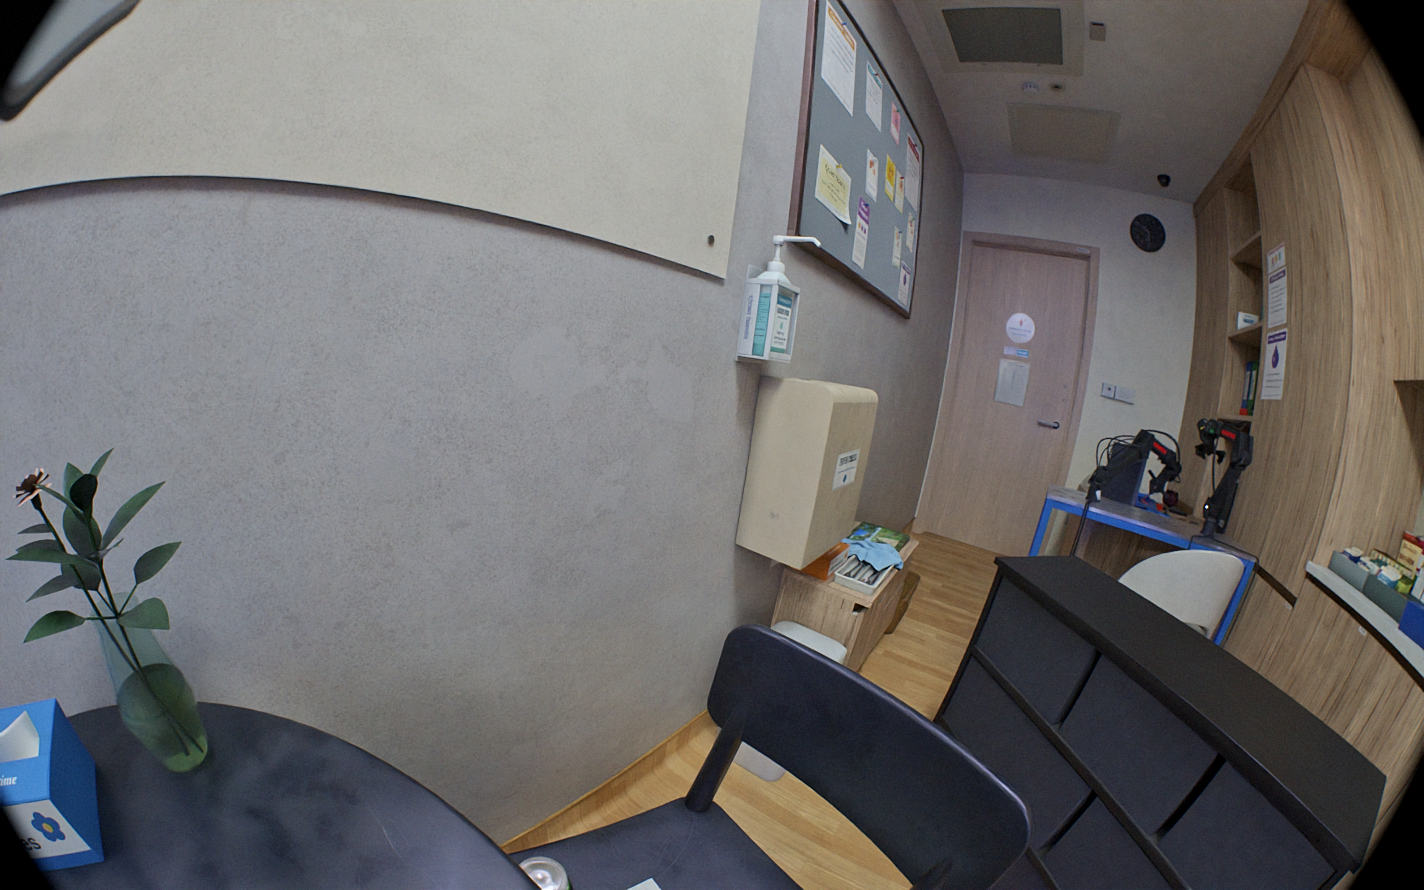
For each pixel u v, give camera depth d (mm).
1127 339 2087
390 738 460
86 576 123
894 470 2226
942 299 2442
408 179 357
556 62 428
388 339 398
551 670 685
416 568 474
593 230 556
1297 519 622
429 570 489
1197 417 1645
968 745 818
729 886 422
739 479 1008
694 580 962
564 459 624
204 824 122
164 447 226
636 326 670
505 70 386
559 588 666
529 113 431
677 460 822
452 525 505
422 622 489
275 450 324
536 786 704
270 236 271
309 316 326
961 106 1829
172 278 203
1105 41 870
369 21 247
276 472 328
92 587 123
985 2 1002
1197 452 1238
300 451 346
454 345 460
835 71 921
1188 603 867
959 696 905
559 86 445
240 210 238
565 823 792
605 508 708
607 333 630
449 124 366
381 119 309
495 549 562
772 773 1023
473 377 489
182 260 206
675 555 885
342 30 232
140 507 165
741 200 787
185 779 144
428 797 257
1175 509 1551
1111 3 660
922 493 3118
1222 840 166
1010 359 2695
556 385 585
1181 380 1859
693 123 633
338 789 228
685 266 719
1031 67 1276
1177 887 185
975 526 2950
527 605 622
